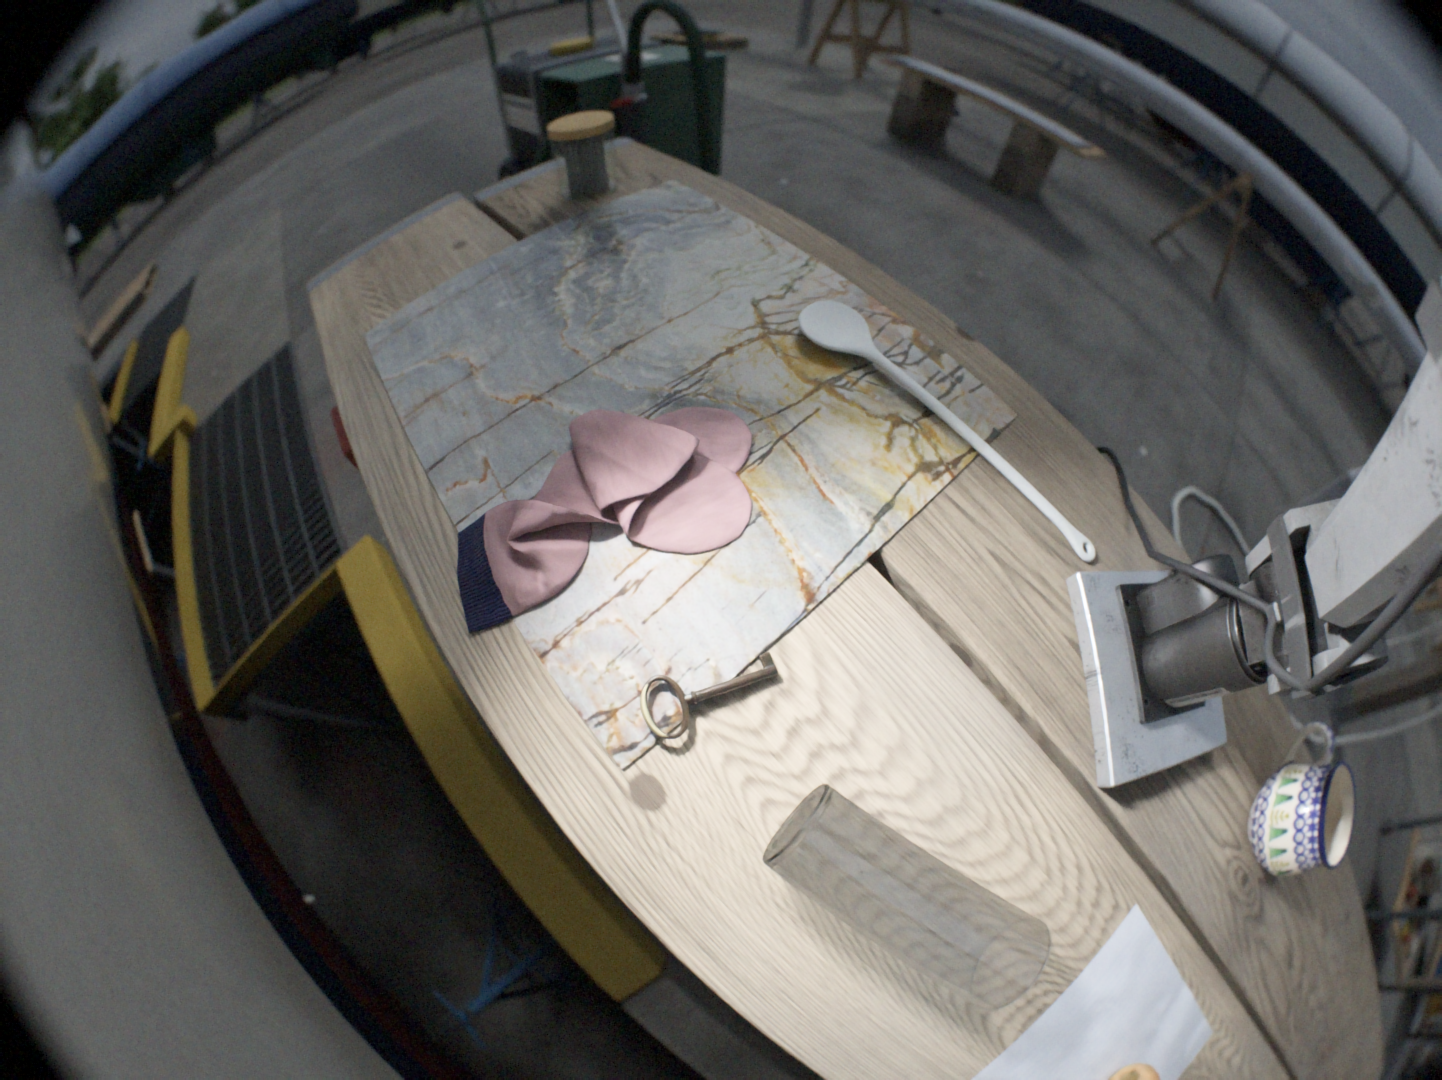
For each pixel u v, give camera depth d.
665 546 0.290
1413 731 0.899
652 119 1.001
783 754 0.254
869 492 0.317
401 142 1.965
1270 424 1.476
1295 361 1.920
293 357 1.160
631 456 0.298
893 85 2.650
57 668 0.130
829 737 0.259
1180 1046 0.161
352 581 0.814
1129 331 1.499
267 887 0.363
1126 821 0.244
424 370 0.336
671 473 0.296
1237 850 0.229
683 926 0.215
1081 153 1.383
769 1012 0.197
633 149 0.510
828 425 0.335
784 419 0.334
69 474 0.238
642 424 0.301
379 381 0.333
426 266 0.396
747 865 0.230
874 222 1.544
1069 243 1.736
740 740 0.256
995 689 0.289
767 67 2.569
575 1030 1.660
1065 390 1.285
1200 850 0.232
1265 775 0.254
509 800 0.705
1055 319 1.434
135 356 1.223
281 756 1.975
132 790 0.186
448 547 0.283
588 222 0.424
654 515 0.295
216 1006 0.111
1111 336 1.456
